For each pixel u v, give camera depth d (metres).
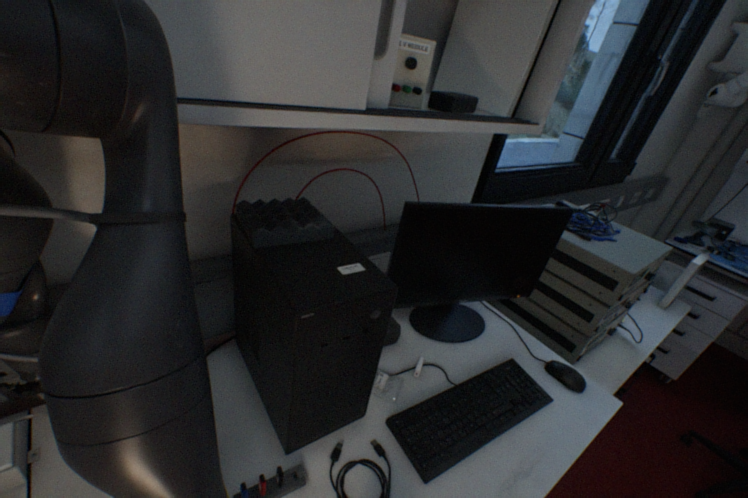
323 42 0.405
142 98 0.210
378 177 1.008
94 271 0.214
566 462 0.784
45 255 0.625
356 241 1.006
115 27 0.190
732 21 2.036
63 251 0.638
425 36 0.833
